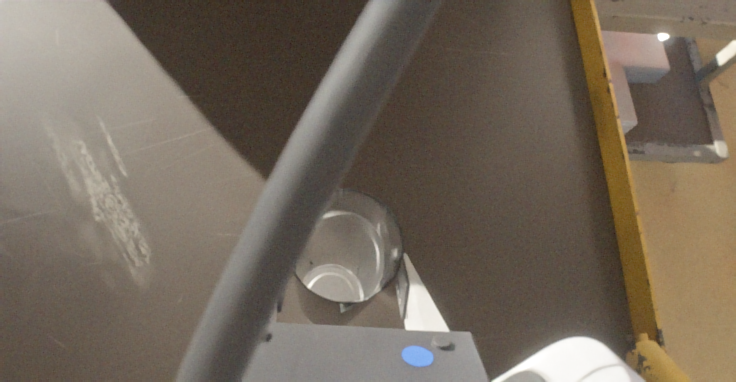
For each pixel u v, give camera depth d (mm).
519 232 440
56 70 454
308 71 476
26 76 449
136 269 400
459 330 406
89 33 470
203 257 408
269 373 149
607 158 466
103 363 374
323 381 148
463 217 440
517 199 450
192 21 484
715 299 1231
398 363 158
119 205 417
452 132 467
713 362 1176
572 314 419
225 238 415
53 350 374
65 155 427
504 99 485
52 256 398
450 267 424
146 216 416
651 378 356
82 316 384
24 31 465
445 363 160
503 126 474
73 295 389
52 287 389
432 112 473
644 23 735
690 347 1184
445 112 474
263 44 482
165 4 488
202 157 437
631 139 1176
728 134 1404
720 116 1423
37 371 368
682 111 1218
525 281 425
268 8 497
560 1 533
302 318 399
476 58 498
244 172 436
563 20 525
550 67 502
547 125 479
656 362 360
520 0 529
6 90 443
